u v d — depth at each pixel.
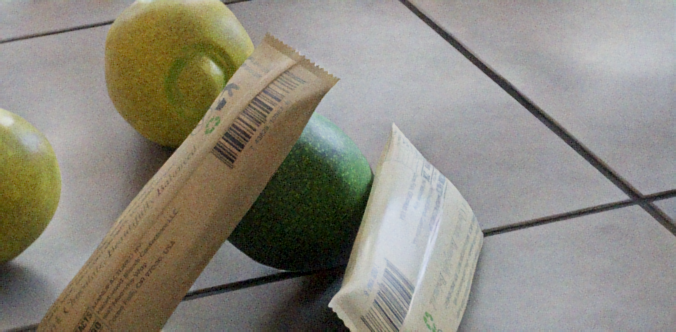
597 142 0.927
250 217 0.762
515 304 0.788
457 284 0.772
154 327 0.721
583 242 0.834
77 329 0.735
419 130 0.950
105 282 0.736
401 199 0.774
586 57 1.024
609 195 0.875
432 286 0.749
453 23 1.079
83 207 0.890
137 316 0.720
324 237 0.771
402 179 0.786
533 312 0.782
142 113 0.903
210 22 0.901
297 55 0.745
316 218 0.764
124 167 0.928
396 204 0.769
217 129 0.742
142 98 0.898
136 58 0.897
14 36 1.096
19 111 0.997
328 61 1.037
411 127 0.953
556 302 0.788
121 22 0.916
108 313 0.727
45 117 0.988
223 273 0.826
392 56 1.039
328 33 1.074
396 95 0.990
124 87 0.903
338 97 0.992
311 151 0.762
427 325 0.730
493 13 1.090
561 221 0.853
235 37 0.907
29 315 0.800
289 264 0.782
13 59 1.064
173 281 0.720
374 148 0.933
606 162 0.906
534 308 0.785
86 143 0.956
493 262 0.822
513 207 0.868
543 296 0.793
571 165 0.905
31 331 0.791
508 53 1.035
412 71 1.018
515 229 0.852
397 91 0.995
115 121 0.979
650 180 0.886
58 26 1.107
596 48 1.035
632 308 0.780
